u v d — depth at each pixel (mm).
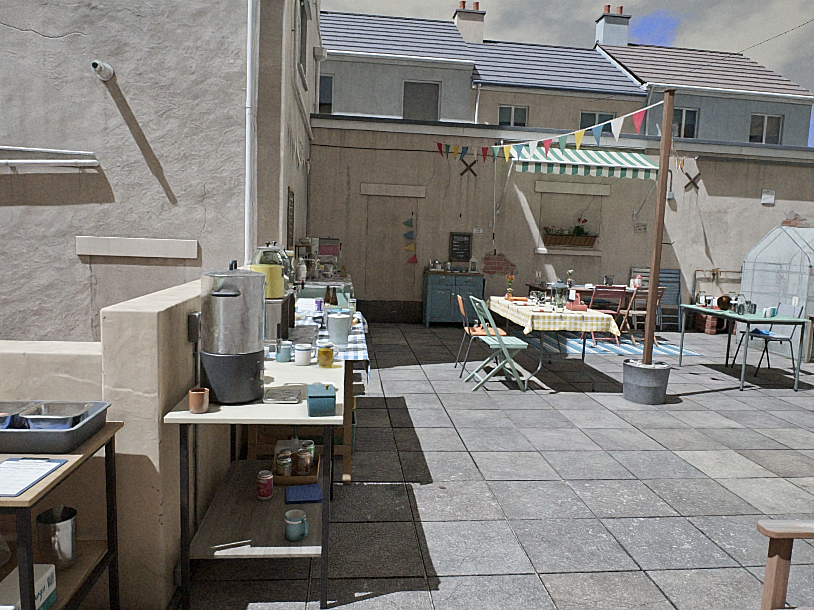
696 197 9700
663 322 9897
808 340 7314
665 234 9717
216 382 2093
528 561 2523
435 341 7856
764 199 9823
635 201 9594
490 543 2656
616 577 2416
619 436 4226
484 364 5673
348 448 3232
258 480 2508
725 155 9670
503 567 2462
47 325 5390
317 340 3419
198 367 2416
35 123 5173
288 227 5972
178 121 5305
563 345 7926
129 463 1998
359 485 3221
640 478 3470
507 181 8835
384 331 8513
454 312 9012
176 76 5256
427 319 8979
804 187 9891
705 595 2308
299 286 3390
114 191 5315
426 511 2946
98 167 5277
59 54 5128
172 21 5199
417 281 9357
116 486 2002
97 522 2013
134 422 1982
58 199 5274
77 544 1944
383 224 9192
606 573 2443
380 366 6204
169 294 2412
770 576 1575
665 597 2297
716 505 3136
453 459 3662
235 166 5405
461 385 5535
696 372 6539
